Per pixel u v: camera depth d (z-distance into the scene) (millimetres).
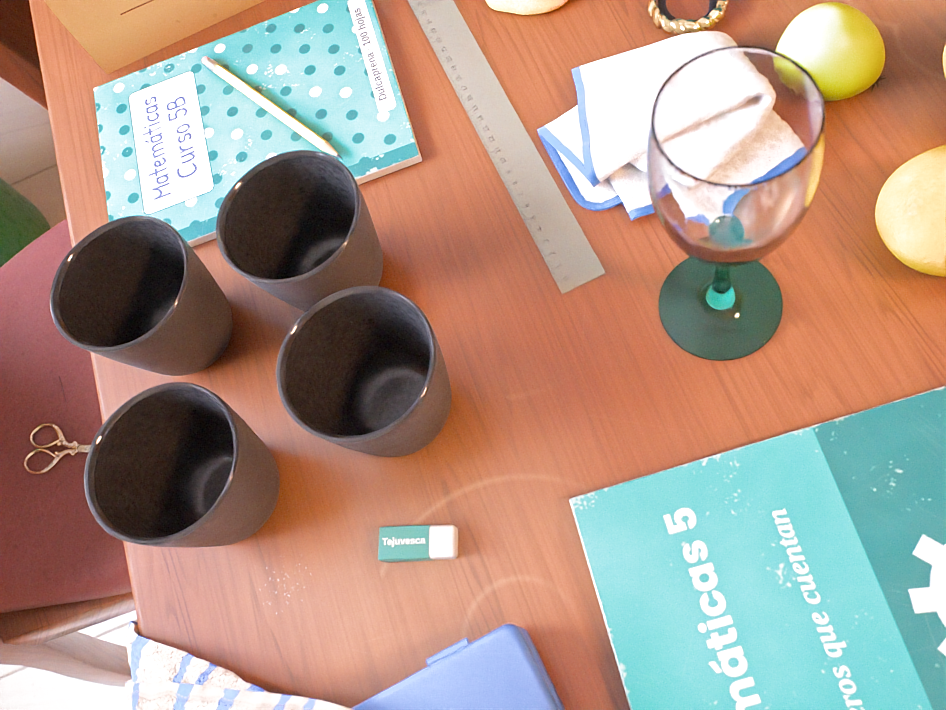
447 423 525
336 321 490
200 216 610
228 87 650
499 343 538
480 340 541
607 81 567
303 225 567
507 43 623
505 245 563
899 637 426
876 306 500
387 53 631
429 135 607
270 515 518
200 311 518
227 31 682
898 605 431
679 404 502
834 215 526
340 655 487
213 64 652
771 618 440
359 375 532
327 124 618
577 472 499
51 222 1633
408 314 476
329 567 507
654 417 502
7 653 892
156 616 517
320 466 531
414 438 476
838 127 547
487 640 441
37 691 1301
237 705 455
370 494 518
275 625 501
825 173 537
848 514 451
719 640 441
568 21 619
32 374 914
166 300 585
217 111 643
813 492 458
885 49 561
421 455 521
